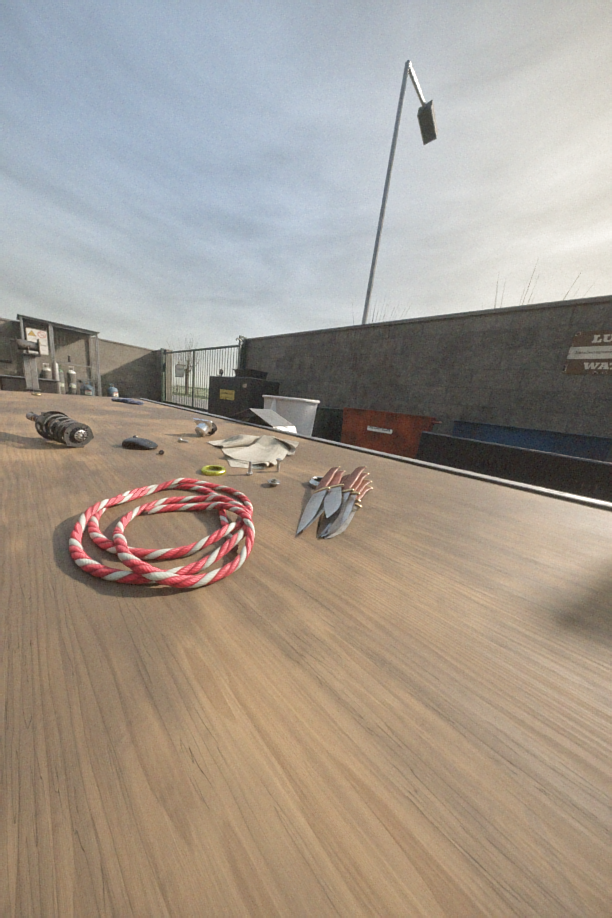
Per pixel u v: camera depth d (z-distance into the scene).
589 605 0.255
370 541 0.334
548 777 0.125
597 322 2.195
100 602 0.197
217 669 0.159
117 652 0.162
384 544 0.331
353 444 2.730
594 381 2.238
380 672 0.169
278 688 0.153
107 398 2.287
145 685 0.146
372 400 3.635
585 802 0.118
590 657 0.196
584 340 2.252
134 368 8.306
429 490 0.587
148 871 0.089
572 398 2.337
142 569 0.213
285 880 0.090
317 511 0.385
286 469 0.631
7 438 0.627
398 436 2.421
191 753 0.120
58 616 0.181
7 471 0.427
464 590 0.259
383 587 0.250
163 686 0.147
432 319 3.020
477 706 0.154
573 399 2.334
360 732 0.136
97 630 0.175
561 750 0.136
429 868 0.096
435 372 3.068
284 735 0.131
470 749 0.133
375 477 0.647
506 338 2.606
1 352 5.976
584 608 0.250
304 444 1.019
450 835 0.104
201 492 0.433
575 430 2.343
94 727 0.125
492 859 0.099
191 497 0.386
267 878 0.090
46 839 0.092
